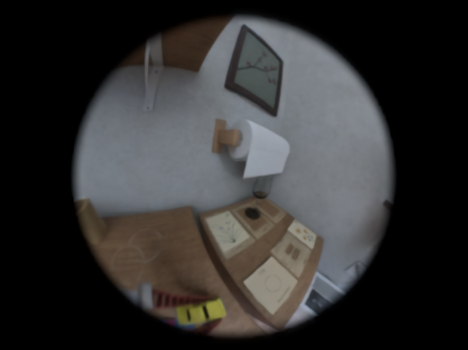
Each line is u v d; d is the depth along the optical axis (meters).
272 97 0.260
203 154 0.235
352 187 0.145
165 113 0.134
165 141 0.163
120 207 0.126
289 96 0.286
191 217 0.214
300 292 0.066
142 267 0.059
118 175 0.110
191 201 0.275
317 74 0.132
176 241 0.140
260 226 0.280
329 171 0.222
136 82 0.056
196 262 0.113
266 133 0.180
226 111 0.212
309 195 0.296
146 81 0.056
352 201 0.142
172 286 0.057
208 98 0.169
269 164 0.230
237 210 0.340
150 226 0.144
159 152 0.164
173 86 0.111
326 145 0.218
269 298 0.068
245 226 0.272
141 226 0.131
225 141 0.193
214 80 0.149
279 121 0.355
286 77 0.247
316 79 0.149
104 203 0.086
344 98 0.098
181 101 0.140
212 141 0.233
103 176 0.078
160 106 0.120
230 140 0.175
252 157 0.179
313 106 0.216
